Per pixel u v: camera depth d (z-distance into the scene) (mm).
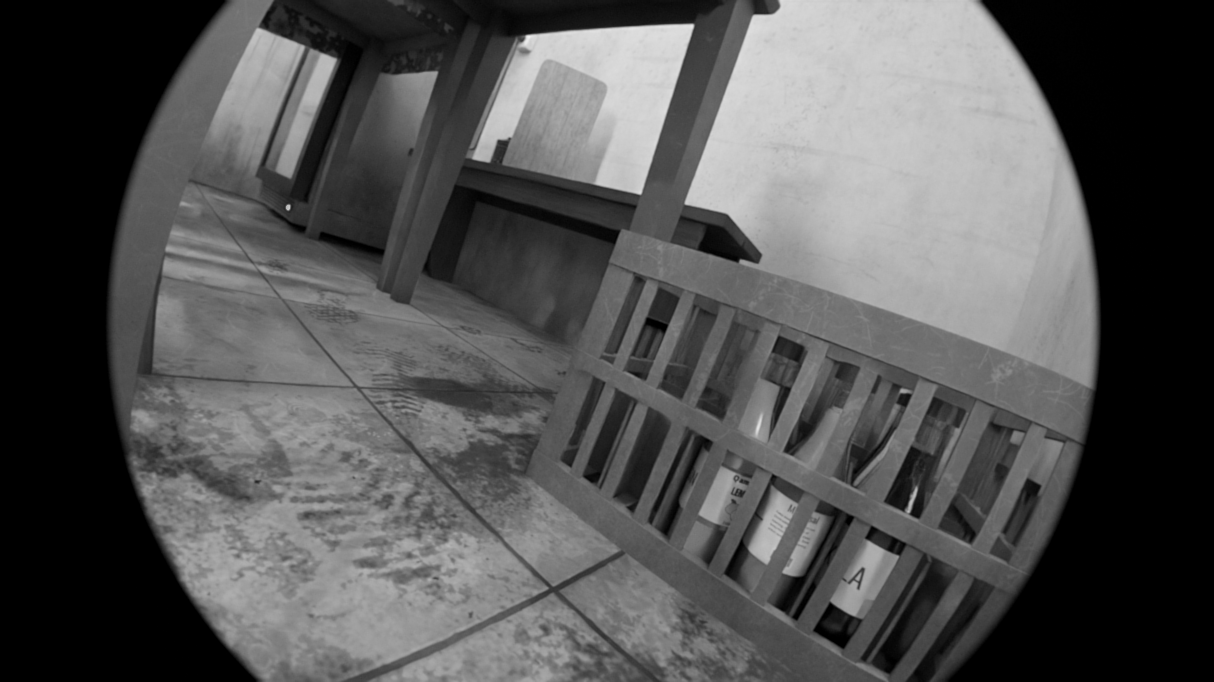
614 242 1258
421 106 1561
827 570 288
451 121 931
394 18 1089
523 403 652
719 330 356
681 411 362
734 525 328
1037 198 751
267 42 1617
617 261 416
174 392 308
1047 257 659
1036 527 222
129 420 214
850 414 297
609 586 317
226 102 1590
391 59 1361
